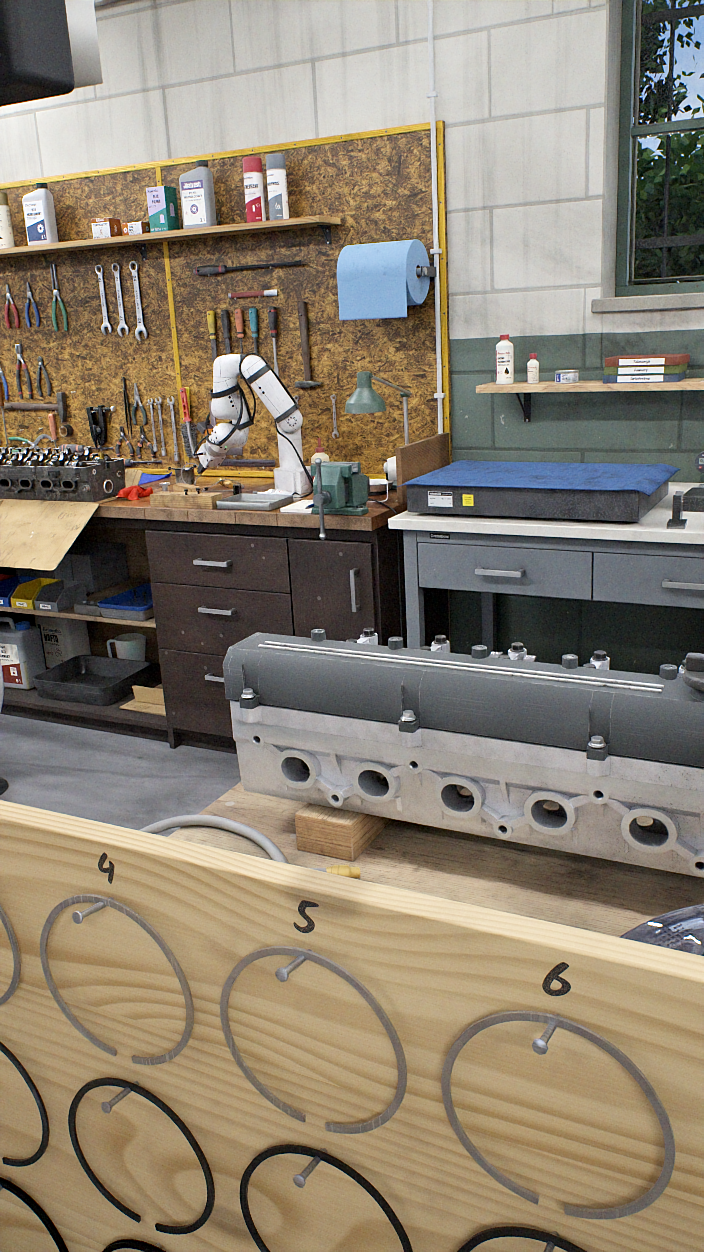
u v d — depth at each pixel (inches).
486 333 128.90
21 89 28.01
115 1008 19.31
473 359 130.62
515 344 127.65
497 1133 15.94
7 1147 22.38
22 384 164.69
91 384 158.40
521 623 138.18
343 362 138.05
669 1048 14.10
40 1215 22.01
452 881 40.86
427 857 42.76
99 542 163.54
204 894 17.35
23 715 156.51
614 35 115.45
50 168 151.32
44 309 158.33
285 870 16.84
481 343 129.56
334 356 138.39
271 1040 17.63
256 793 49.38
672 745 35.04
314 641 43.48
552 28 115.47
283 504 124.82
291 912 16.56
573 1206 15.40
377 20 123.92
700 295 115.71
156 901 17.94
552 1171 15.66
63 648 164.65
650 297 118.17
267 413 145.68
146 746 143.56
